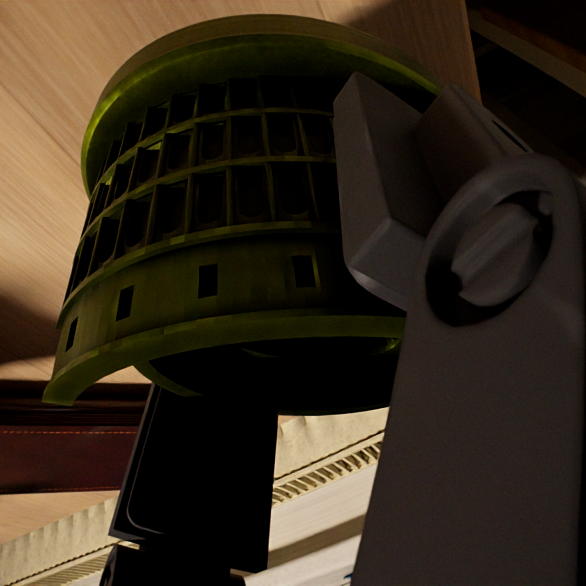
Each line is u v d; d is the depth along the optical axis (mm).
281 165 62
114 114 80
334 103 59
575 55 373
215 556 81
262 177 60
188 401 98
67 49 108
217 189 61
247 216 58
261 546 85
